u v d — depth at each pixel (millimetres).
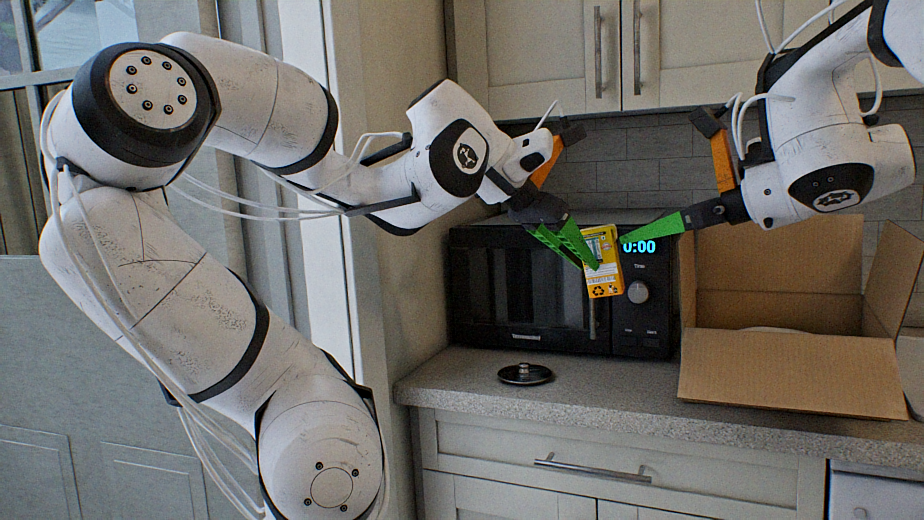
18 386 1454
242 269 1185
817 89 729
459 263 1428
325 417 558
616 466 1153
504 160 901
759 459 1041
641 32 1256
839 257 1239
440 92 860
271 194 1131
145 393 1298
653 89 1266
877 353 948
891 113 1370
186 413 592
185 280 556
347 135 1085
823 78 728
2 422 1502
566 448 1187
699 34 1222
